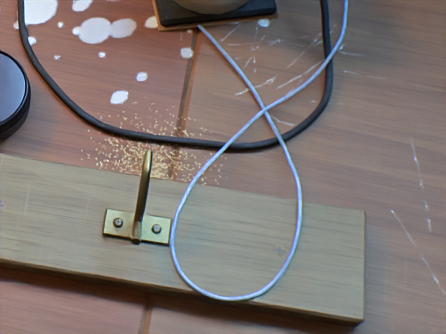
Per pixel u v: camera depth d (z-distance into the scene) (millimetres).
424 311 673
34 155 745
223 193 702
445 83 764
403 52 780
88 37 796
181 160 738
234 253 679
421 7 801
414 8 801
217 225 690
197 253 680
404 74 769
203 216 694
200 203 699
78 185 709
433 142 738
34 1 816
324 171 729
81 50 792
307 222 688
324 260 674
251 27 797
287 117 754
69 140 750
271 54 783
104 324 676
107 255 681
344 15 794
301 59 780
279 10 805
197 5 781
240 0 776
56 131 755
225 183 727
